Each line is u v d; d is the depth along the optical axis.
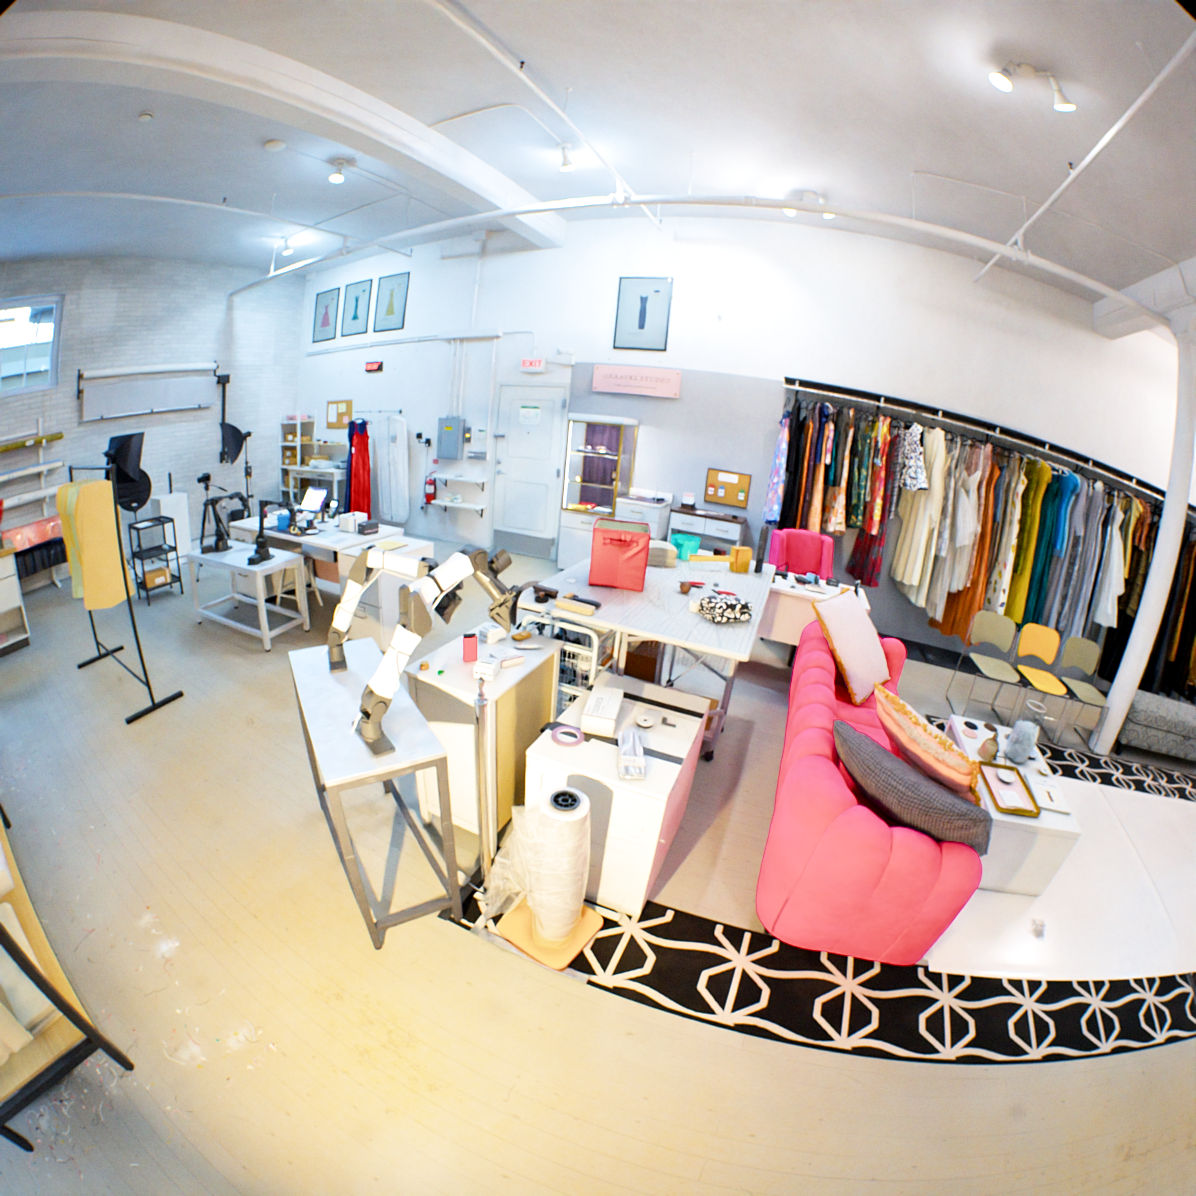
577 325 5.359
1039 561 3.766
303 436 7.343
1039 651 3.316
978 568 4.022
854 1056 1.170
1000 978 1.324
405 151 2.674
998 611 4.000
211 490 6.330
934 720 3.368
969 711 3.529
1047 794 1.806
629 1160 0.893
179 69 0.917
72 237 2.444
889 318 4.087
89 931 1.067
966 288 3.619
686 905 1.862
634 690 2.196
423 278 5.866
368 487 7.044
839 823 1.451
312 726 1.408
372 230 4.966
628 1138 0.964
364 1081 1.016
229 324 5.668
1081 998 1.074
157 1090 0.681
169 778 2.004
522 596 2.270
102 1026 0.764
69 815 1.514
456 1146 0.883
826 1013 1.351
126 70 0.661
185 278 4.655
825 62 1.547
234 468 6.626
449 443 6.320
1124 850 1.816
